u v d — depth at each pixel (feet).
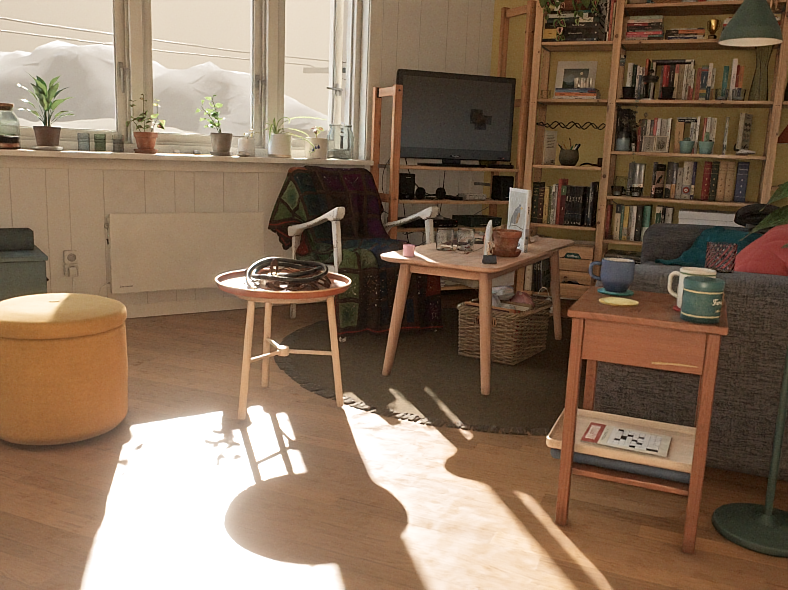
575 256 14.659
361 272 11.529
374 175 14.451
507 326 10.646
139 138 12.112
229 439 7.650
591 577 5.394
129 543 5.604
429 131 14.167
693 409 6.876
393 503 6.404
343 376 9.874
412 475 6.972
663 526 6.189
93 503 6.196
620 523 6.211
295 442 7.640
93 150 12.169
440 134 14.261
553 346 11.867
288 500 6.383
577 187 14.633
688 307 5.525
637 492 6.802
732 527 6.064
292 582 5.186
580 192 14.530
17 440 7.196
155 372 9.767
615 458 6.021
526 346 10.971
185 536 5.735
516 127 15.778
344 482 6.770
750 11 6.298
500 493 6.673
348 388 9.388
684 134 14.542
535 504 6.489
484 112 14.513
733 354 6.667
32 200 11.601
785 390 5.906
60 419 7.193
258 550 5.578
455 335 12.330
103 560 5.364
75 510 6.068
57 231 11.871
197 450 7.345
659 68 14.529
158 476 6.742
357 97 14.532
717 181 13.906
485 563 5.523
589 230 14.515
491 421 8.428
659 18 13.607
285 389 9.291
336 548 5.648
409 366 10.452
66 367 7.129
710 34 14.096
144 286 12.435
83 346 7.199
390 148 14.846
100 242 12.247
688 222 13.867
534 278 15.062
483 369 9.318
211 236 12.892
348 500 6.426
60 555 5.406
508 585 5.252
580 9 14.086
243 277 8.785
